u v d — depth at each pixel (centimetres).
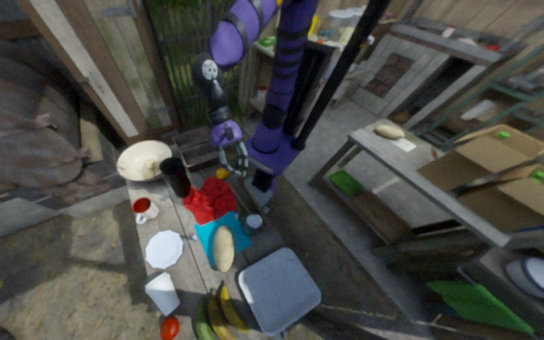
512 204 73.5
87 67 96.9
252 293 54.5
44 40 115.1
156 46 146.5
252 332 49.5
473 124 181.1
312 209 163.4
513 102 177.1
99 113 157.0
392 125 121.6
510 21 162.0
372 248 143.5
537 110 167.8
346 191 154.7
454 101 211.0
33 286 127.6
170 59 164.0
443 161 86.9
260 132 71.8
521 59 152.1
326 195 171.9
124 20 88.8
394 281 130.1
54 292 125.8
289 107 75.0
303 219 157.7
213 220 67.2
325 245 144.8
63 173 109.1
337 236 149.0
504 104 182.0
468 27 182.5
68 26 81.9
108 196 151.2
